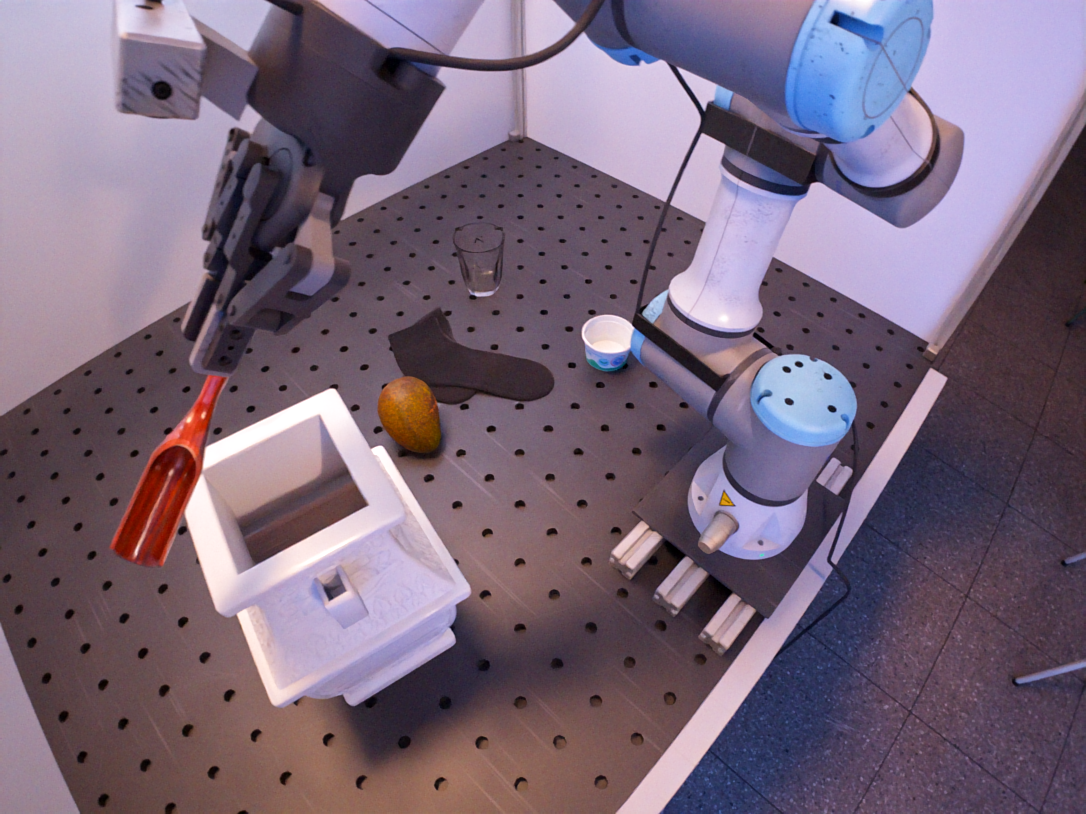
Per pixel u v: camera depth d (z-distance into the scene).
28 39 0.544
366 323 0.869
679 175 0.455
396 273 0.943
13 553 0.620
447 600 0.441
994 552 1.562
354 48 0.191
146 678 0.545
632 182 1.114
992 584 1.501
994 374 2.006
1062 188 2.969
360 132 0.211
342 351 0.844
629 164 1.092
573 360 0.827
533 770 0.510
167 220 0.800
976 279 0.741
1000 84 0.599
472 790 0.498
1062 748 1.219
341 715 0.535
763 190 0.421
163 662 0.556
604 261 0.969
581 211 1.061
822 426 0.459
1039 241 2.588
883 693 1.330
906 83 0.197
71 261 0.724
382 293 0.912
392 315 0.880
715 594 0.618
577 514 0.677
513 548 0.649
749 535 0.578
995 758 1.219
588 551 0.648
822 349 0.852
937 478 1.722
